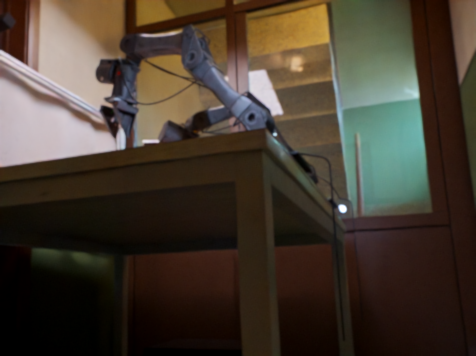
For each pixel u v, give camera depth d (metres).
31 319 1.861
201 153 0.807
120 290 2.300
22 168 0.943
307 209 1.163
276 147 0.836
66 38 2.256
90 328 2.232
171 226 1.698
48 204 0.950
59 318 2.022
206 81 1.252
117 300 2.297
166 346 1.750
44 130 2.005
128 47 1.409
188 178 0.819
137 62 1.460
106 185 0.877
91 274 2.277
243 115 1.168
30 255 1.869
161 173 0.840
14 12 2.026
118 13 2.791
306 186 1.116
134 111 1.383
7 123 1.799
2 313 1.791
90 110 2.236
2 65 1.803
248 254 0.758
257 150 0.782
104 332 2.342
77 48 2.337
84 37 2.407
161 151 0.836
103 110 1.455
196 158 0.820
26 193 0.942
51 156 2.032
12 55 1.990
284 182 0.926
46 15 2.126
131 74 1.411
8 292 1.798
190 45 1.278
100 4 2.592
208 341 1.879
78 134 2.220
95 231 1.779
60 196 0.911
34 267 1.901
